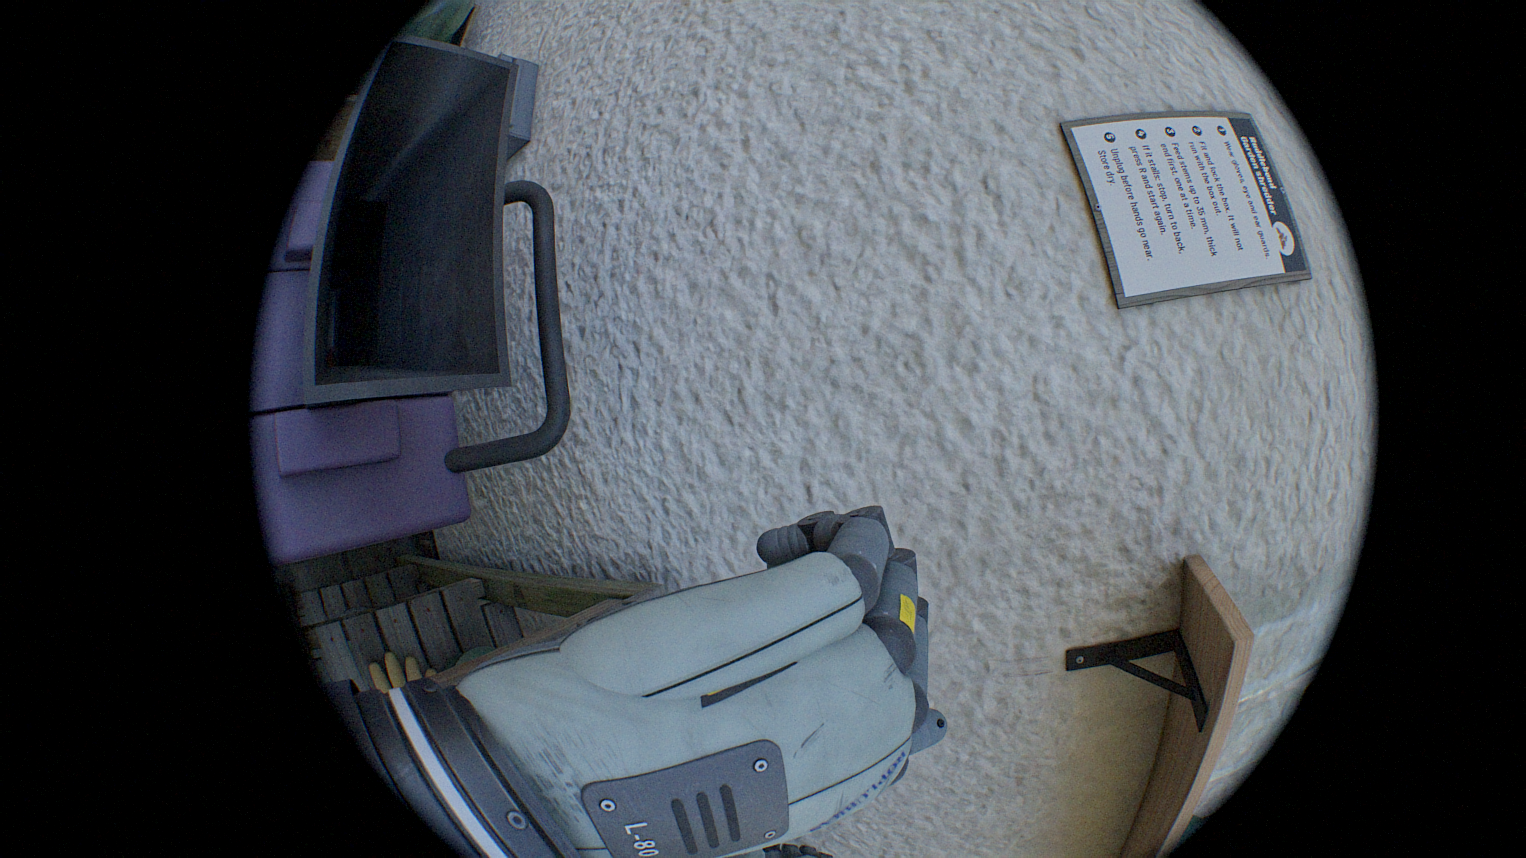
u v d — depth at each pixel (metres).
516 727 0.064
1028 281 0.381
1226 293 0.308
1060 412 0.379
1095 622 0.373
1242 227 0.287
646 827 0.067
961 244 0.400
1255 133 0.257
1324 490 0.265
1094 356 0.364
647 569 0.564
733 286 0.489
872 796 0.103
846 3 0.414
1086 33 0.322
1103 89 0.329
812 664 0.096
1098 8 0.309
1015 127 0.369
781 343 0.472
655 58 0.515
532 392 0.629
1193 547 0.334
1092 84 0.332
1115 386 0.359
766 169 0.465
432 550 0.878
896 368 0.431
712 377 0.505
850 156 0.431
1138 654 0.352
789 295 0.466
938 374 0.418
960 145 0.391
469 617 0.564
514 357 0.643
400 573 0.694
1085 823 0.366
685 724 0.078
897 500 0.439
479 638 0.568
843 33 0.420
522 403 0.641
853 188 0.433
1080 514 0.377
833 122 0.434
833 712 0.092
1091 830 0.362
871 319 0.437
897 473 0.438
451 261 0.232
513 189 0.423
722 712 0.083
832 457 0.461
